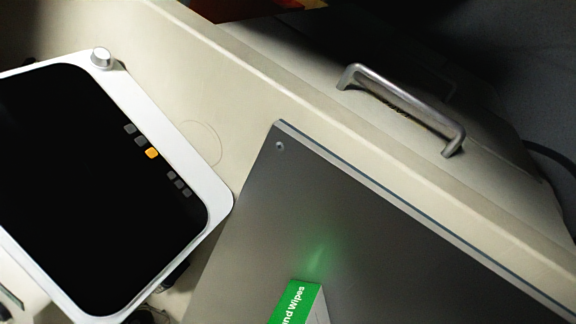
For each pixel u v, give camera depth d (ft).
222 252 1.149
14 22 1.159
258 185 0.932
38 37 1.139
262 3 2.361
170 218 0.881
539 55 2.901
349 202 0.826
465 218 0.770
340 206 0.843
